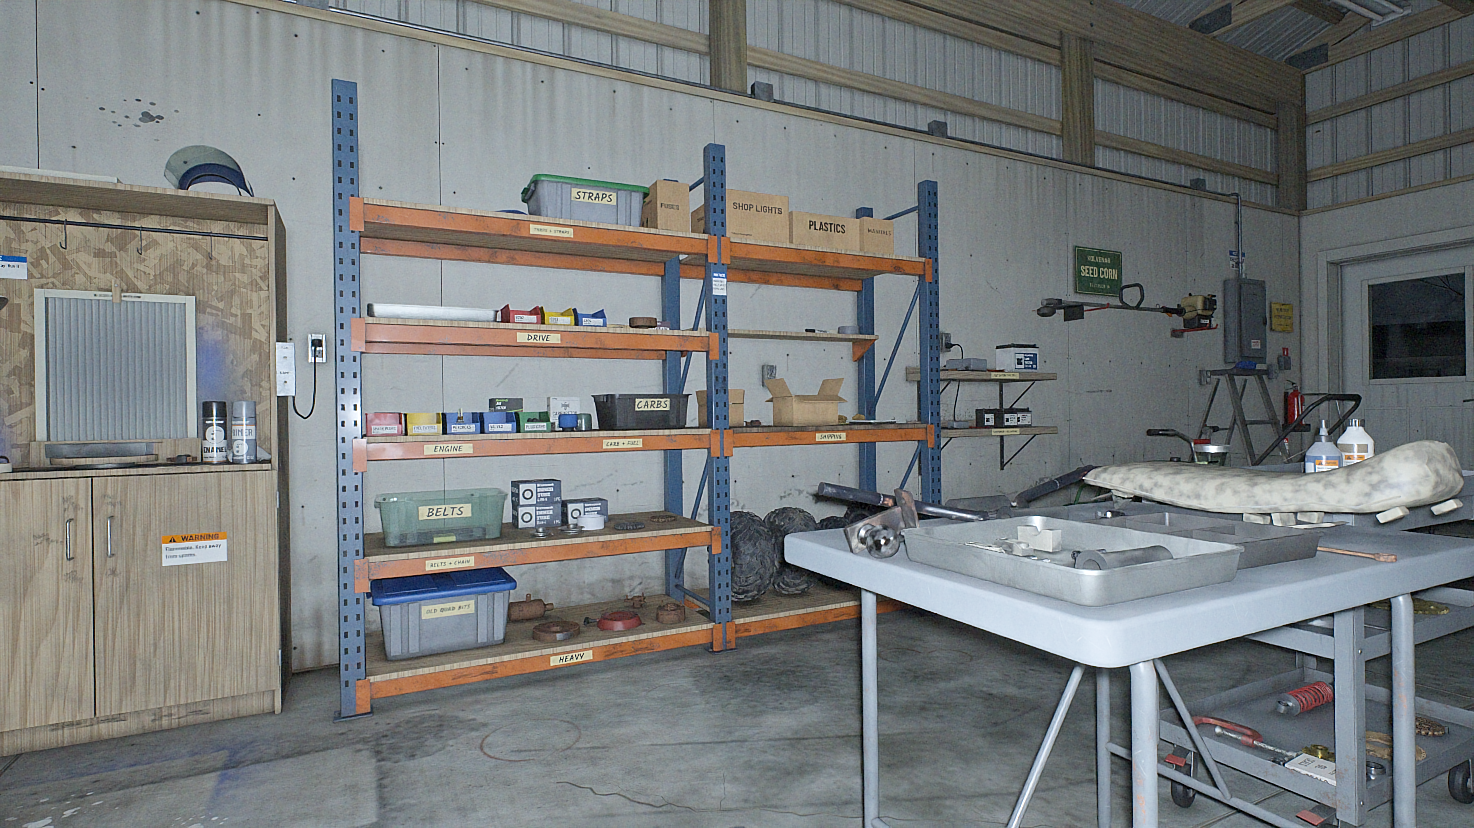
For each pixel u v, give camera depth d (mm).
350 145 2330
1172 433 3621
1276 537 1020
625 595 3328
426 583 2638
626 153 3342
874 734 1225
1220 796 1290
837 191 3866
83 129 2476
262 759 2048
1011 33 4682
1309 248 5829
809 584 3241
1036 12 4512
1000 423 4047
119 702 2168
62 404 2337
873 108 4210
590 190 2796
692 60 3699
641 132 3375
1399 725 1061
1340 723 1428
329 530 2799
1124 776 1891
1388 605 1790
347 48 2835
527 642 2681
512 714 2334
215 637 2274
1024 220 4491
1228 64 5422
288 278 2743
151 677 2202
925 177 4138
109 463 2173
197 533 2255
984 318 4337
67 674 2115
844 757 2015
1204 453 5305
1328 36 5795
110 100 2509
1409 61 5410
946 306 4204
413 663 2469
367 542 2618
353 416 2330
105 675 2153
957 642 2999
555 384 3191
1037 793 1813
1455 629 1605
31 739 2116
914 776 1905
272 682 2341
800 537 1185
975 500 1364
